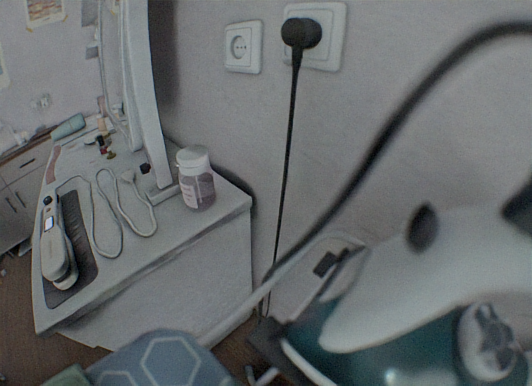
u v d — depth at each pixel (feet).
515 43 0.178
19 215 2.522
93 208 1.117
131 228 1.039
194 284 1.311
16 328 1.490
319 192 0.985
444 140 0.483
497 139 0.340
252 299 0.517
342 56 0.599
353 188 0.257
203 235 1.123
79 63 3.080
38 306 0.523
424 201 0.617
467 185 0.469
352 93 0.649
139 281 0.902
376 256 0.318
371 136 0.676
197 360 0.358
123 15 0.623
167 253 0.962
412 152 0.586
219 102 1.214
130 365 0.308
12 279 2.179
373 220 0.824
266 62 0.835
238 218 1.347
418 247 0.198
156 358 0.340
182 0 0.966
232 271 1.650
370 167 0.225
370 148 0.212
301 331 0.321
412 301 0.187
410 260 0.215
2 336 1.197
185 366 0.339
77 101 3.538
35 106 2.584
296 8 0.565
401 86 0.512
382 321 0.214
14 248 2.794
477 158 0.414
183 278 1.186
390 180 0.693
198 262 1.233
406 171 0.631
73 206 1.108
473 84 0.336
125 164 1.590
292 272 1.524
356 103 0.657
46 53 2.257
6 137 2.239
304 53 0.655
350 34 0.533
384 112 0.599
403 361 0.214
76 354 1.732
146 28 0.666
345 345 0.258
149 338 0.378
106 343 0.833
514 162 0.313
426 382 0.178
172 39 1.260
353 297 0.280
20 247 2.823
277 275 0.581
